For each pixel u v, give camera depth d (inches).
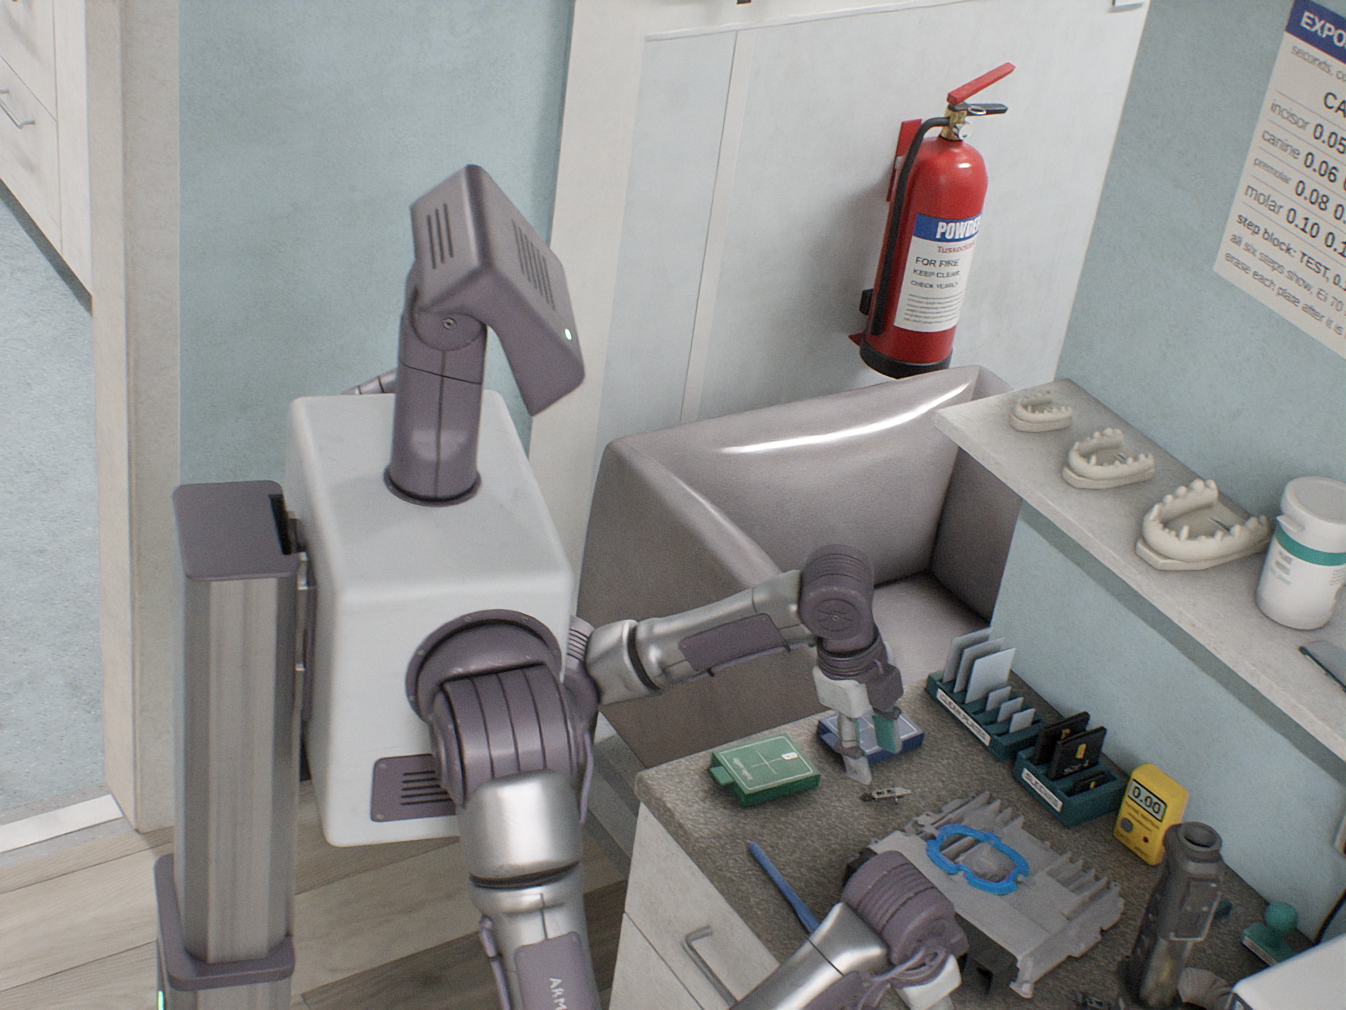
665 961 92.09
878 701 84.53
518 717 64.62
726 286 136.34
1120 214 86.63
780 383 143.75
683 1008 91.37
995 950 81.22
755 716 113.77
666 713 122.13
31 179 184.85
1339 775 83.20
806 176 135.03
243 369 119.77
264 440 123.16
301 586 70.13
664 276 133.04
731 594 113.96
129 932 126.66
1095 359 89.65
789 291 139.61
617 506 122.72
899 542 130.02
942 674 95.95
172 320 114.82
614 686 85.71
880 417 130.08
